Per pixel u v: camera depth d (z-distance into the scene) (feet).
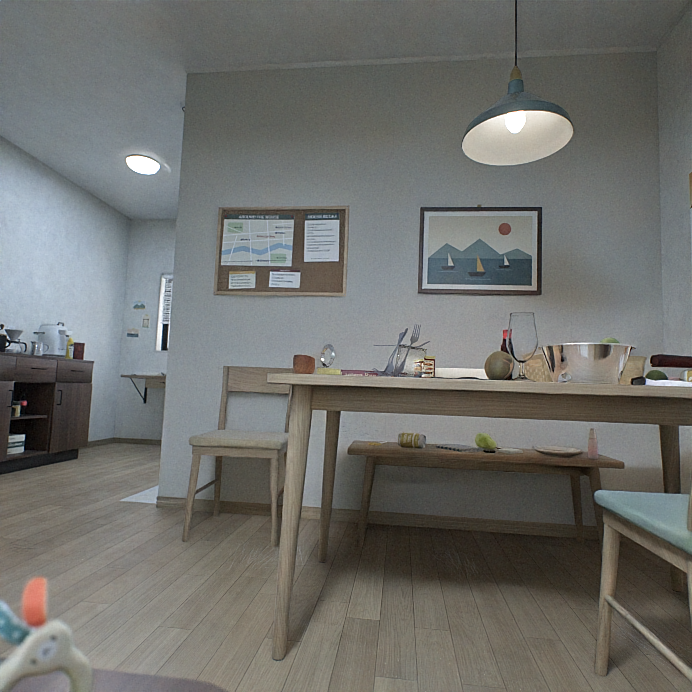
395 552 6.549
